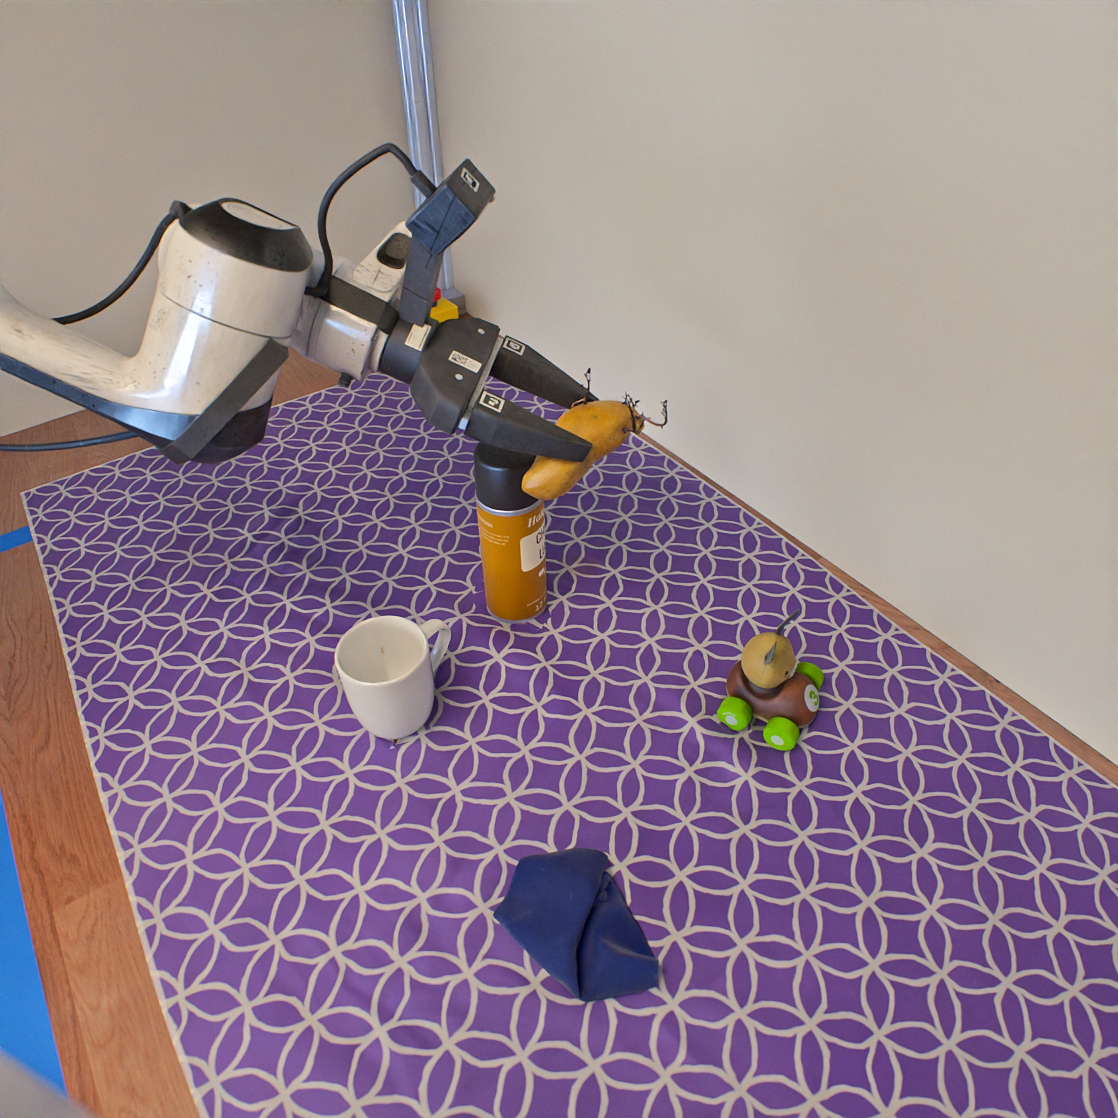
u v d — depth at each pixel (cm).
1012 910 59.6
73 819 67.1
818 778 69.0
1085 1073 50.8
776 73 69.8
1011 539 69.4
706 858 63.7
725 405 94.2
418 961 58.0
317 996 56.2
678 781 69.1
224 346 52.4
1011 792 67.3
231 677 78.8
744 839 64.9
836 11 62.6
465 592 87.3
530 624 83.0
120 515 98.9
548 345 122.2
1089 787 67.4
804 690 70.7
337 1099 51.2
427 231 55.2
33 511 100.0
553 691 76.2
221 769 70.8
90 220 105.5
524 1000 55.8
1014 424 64.9
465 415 61.2
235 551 93.2
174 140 106.0
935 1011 54.4
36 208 100.9
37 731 74.1
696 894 61.5
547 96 97.9
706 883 62.1
